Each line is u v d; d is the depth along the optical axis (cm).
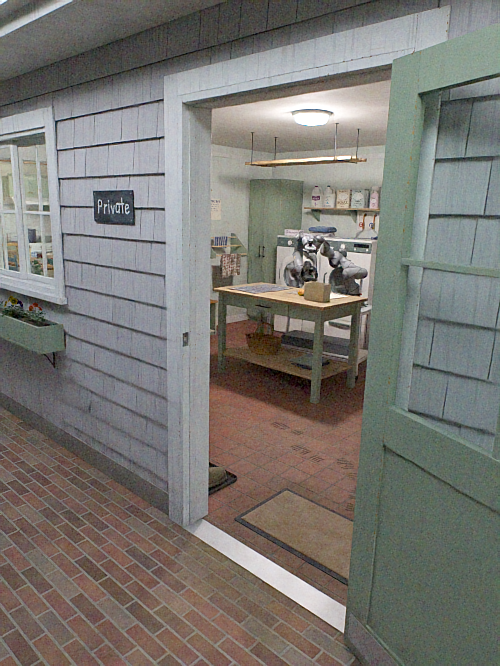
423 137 147.2
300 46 170.2
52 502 280.3
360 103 400.0
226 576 227.1
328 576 228.9
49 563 232.3
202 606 209.5
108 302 279.8
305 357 481.4
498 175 137.4
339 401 444.2
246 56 186.2
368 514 172.7
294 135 572.5
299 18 170.4
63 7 200.4
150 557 238.1
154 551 242.4
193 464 256.6
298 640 194.1
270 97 198.8
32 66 286.0
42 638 191.8
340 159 497.5
